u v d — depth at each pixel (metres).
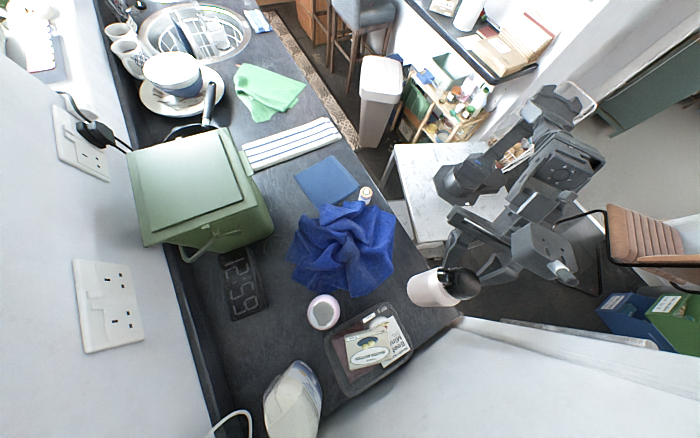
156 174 0.388
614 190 2.049
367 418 0.416
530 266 0.205
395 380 0.489
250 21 0.929
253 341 0.500
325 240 0.581
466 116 1.341
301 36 2.381
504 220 0.280
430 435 0.303
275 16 2.460
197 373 0.422
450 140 1.463
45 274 0.268
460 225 0.297
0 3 0.491
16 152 0.302
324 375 0.491
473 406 0.309
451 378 0.391
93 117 0.449
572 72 1.343
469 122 1.389
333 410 0.469
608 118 2.275
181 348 0.414
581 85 1.552
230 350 0.489
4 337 0.213
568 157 0.242
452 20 1.170
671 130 2.521
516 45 1.063
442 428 0.303
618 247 1.268
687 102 2.795
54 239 0.296
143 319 0.367
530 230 0.209
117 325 0.311
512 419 0.261
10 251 0.247
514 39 1.060
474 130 1.541
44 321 0.247
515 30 1.061
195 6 0.941
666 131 2.502
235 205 0.389
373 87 1.336
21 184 0.290
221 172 0.405
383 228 0.628
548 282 1.612
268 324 0.517
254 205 0.394
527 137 0.537
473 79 1.432
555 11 0.972
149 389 0.321
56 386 0.231
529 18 1.046
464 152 0.936
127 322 0.327
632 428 0.194
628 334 1.439
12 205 0.269
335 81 2.171
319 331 0.524
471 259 1.610
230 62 0.837
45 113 0.376
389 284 0.586
